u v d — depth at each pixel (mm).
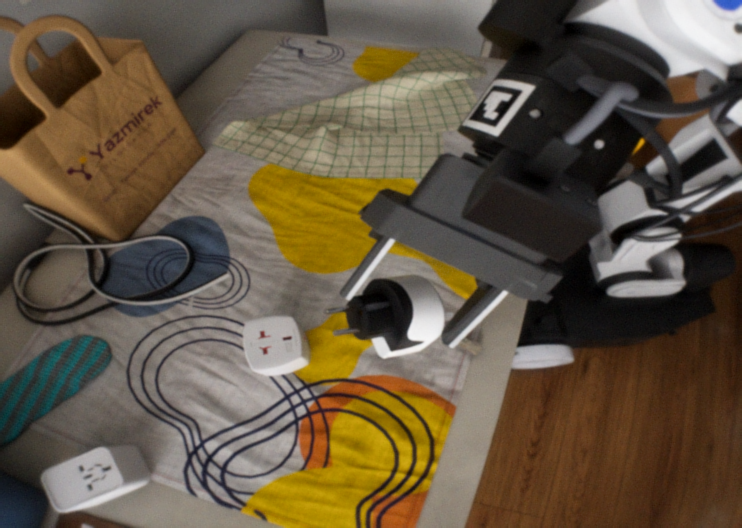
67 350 462
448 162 222
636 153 1764
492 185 141
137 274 518
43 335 478
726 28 157
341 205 564
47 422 424
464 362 448
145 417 426
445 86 686
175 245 539
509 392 1265
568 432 1194
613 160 201
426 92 675
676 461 1128
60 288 513
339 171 594
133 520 373
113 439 415
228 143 632
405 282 281
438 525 367
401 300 267
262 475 395
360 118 640
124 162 488
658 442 1161
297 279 507
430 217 232
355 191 576
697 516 1036
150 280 513
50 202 469
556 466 1146
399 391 434
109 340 473
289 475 394
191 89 712
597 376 1277
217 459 403
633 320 1198
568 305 1232
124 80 435
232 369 452
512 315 475
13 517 318
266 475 395
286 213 560
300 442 411
